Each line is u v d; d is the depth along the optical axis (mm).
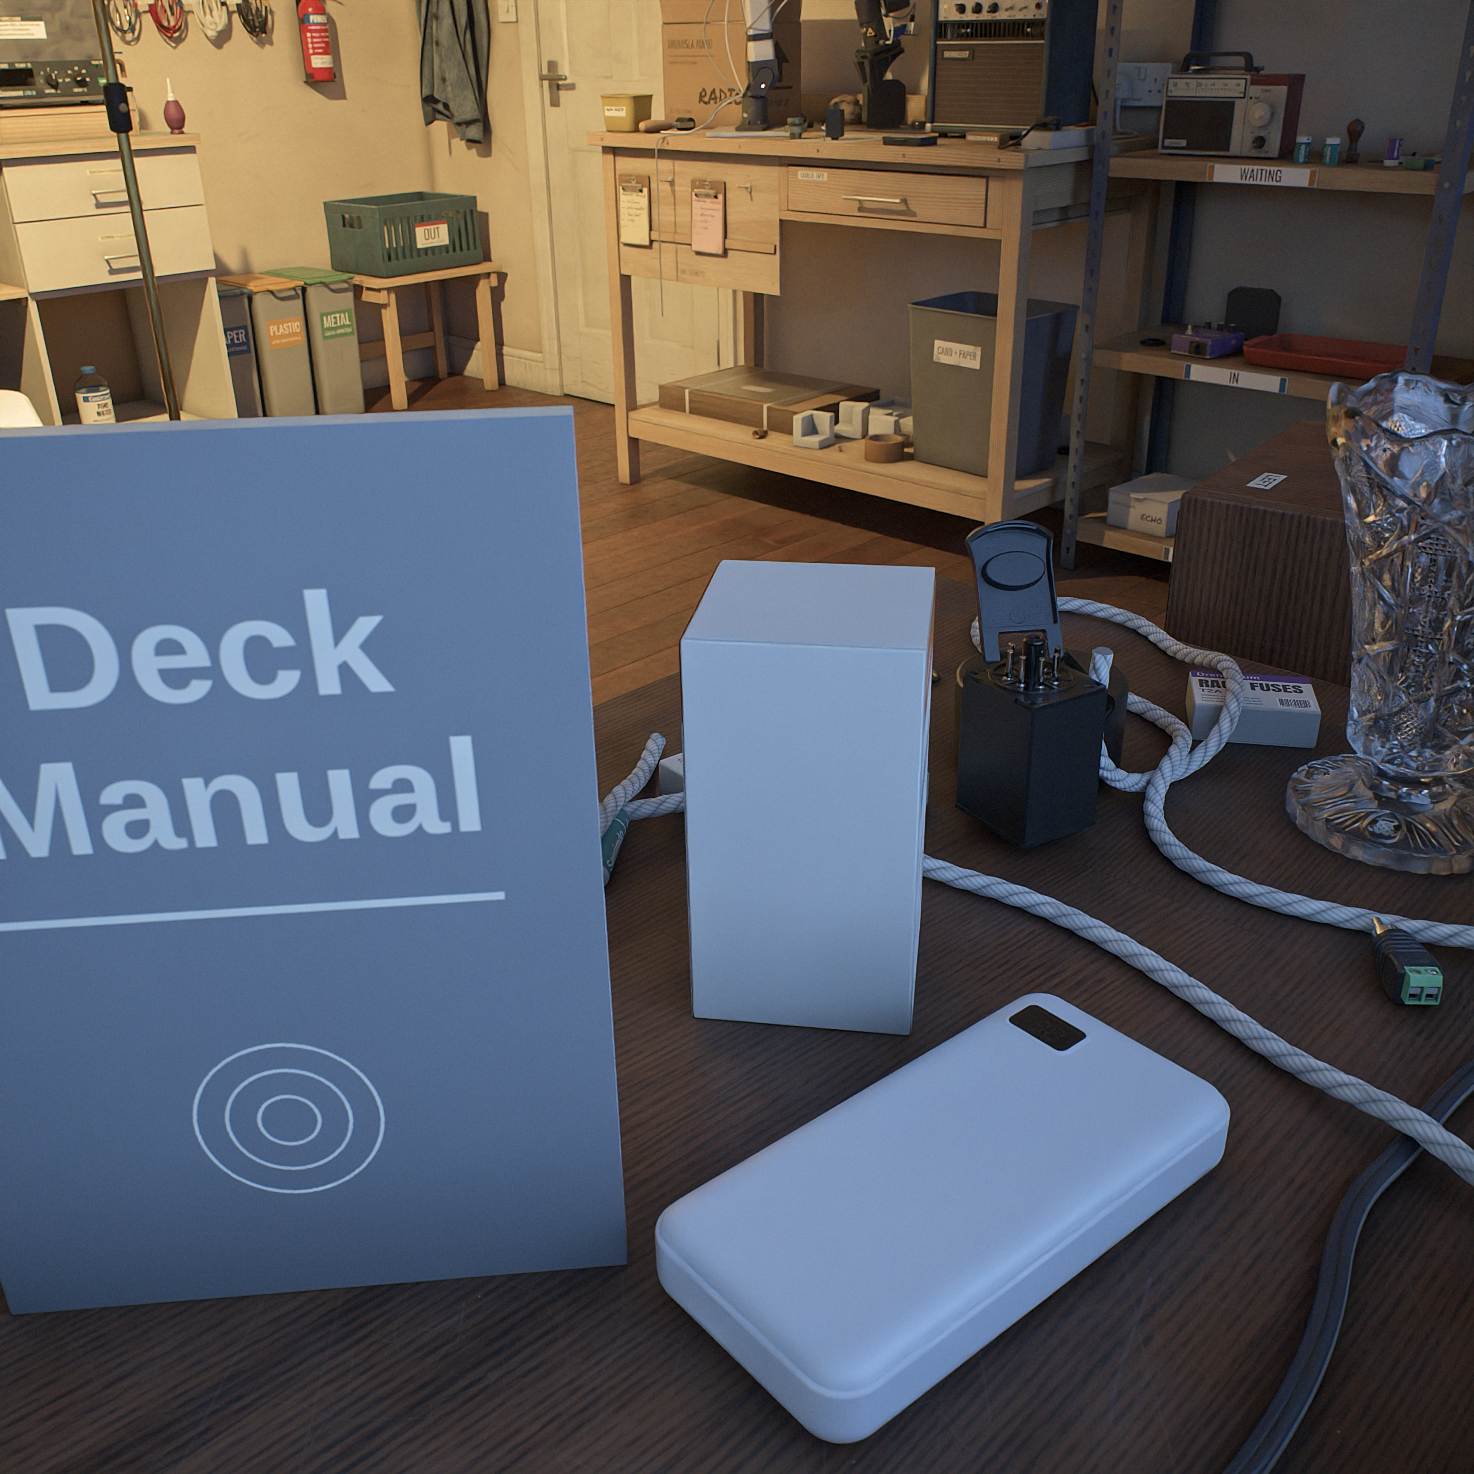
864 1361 306
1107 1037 400
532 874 311
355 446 268
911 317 3318
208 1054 323
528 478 274
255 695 287
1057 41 3018
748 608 415
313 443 268
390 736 294
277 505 272
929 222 3107
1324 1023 443
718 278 3565
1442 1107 398
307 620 282
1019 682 518
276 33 4608
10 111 3640
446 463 271
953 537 3581
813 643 391
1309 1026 441
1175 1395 324
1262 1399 323
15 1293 347
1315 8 2974
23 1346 342
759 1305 320
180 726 289
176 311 4285
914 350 3345
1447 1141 377
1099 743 525
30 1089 323
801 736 402
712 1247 335
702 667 398
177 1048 322
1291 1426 310
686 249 3608
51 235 3742
